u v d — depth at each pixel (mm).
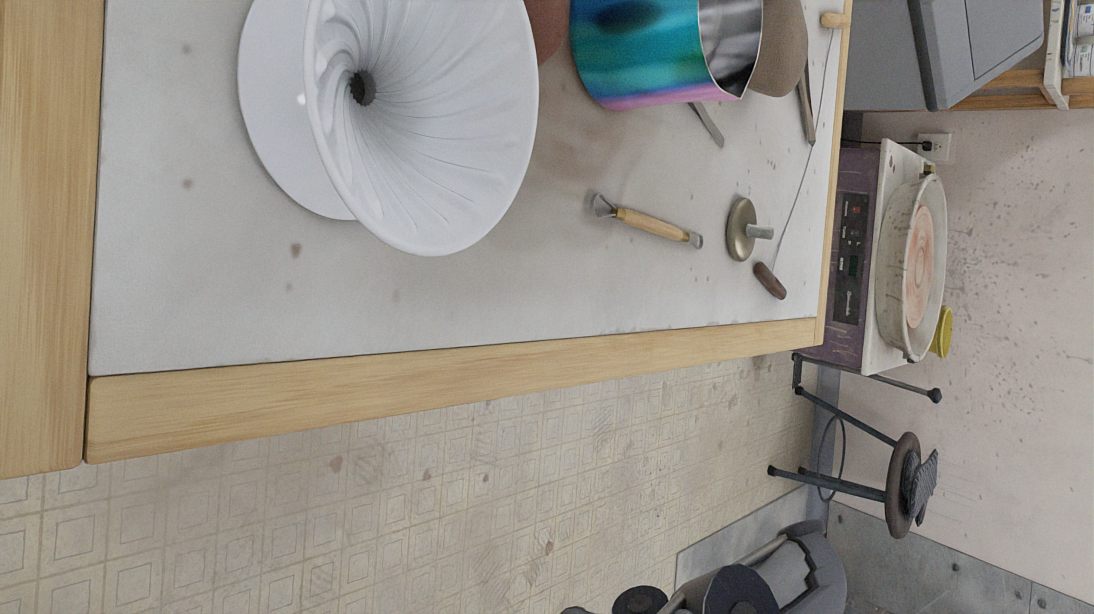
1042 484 2321
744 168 653
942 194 2265
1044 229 2342
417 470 1339
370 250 354
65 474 909
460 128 322
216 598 1067
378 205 268
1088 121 2268
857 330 2152
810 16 740
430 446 1359
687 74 406
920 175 2211
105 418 272
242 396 311
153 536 993
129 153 271
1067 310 2289
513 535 1557
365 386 359
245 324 309
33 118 249
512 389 440
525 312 443
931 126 2609
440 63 322
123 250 272
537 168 441
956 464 2508
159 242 281
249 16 297
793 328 770
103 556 949
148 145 275
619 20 418
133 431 279
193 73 286
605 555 1832
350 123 290
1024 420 2364
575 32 443
